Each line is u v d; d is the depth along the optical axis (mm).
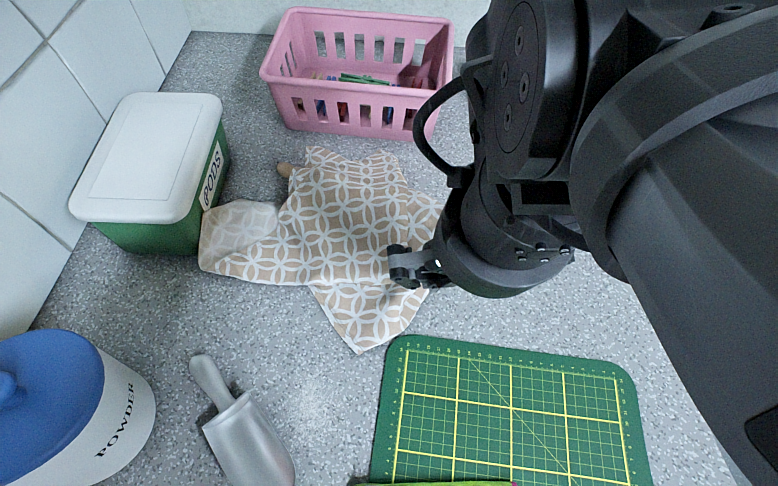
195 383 419
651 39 94
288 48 600
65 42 463
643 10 103
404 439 393
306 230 484
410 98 522
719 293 66
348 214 480
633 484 376
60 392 311
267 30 710
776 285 59
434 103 187
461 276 257
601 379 423
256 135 593
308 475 379
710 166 73
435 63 635
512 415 405
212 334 445
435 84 642
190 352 435
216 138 502
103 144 461
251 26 706
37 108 433
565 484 375
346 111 616
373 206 472
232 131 596
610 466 383
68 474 328
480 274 238
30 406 307
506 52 139
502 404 410
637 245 87
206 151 463
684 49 88
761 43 78
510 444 392
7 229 412
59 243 471
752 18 87
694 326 71
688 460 390
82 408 306
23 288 433
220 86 645
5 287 416
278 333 446
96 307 458
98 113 514
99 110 516
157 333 445
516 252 199
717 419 67
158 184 432
